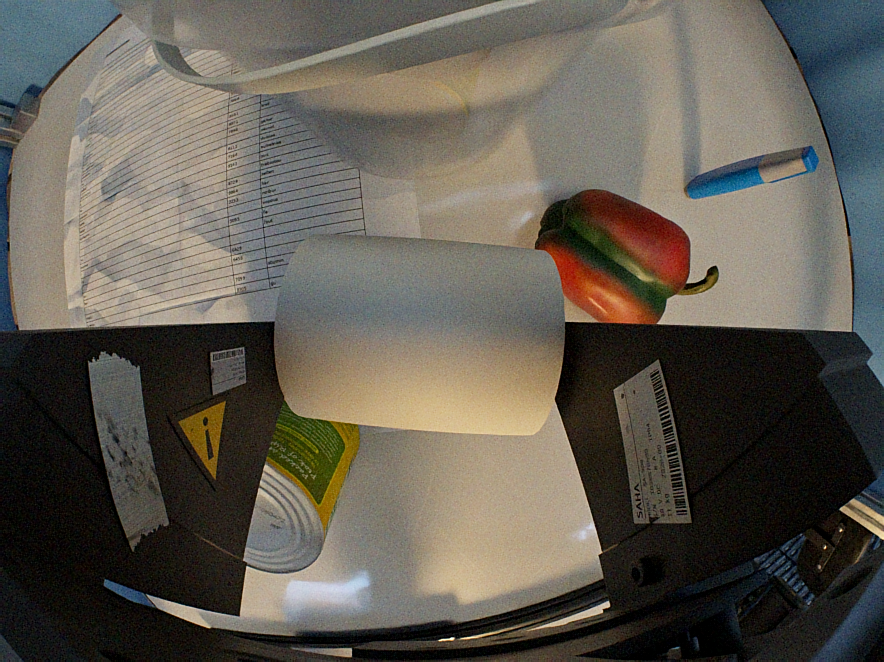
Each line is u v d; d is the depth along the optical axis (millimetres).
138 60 162
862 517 177
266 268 205
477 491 238
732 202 216
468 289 90
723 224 218
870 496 180
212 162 190
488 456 234
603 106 200
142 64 164
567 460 239
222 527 51
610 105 200
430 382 89
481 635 246
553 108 199
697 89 198
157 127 179
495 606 263
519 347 87
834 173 216
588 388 78
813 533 474
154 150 183
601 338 72
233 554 53
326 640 257
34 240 177
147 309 202
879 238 177
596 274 157
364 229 206
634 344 59
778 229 222
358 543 241
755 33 184
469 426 100
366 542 241
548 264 98
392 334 86
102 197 183
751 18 179
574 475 242
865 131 136
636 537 52
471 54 94
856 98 124
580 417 82
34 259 180
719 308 229
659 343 52
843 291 241
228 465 58
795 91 197
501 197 208
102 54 150
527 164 205
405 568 248
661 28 187
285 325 86
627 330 62
